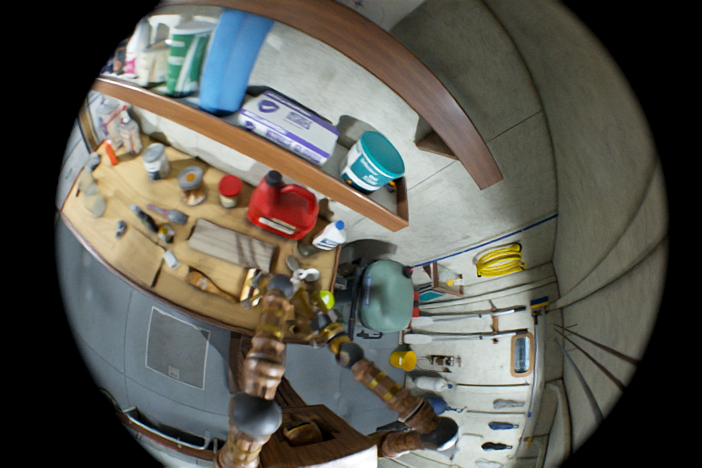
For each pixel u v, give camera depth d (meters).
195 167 0.457
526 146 0.395
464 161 0.299
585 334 0.291
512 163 0.471
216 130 0.262
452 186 0.628
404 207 0.553
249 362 0.209
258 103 0.297
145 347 0.478
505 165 0.487
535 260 1.143
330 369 1.425
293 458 0.164
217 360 0.877
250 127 0.314
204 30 0.100
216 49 0.137
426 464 0.768
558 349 0.720
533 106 0.275
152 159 0.328
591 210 0.230
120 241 0.250
